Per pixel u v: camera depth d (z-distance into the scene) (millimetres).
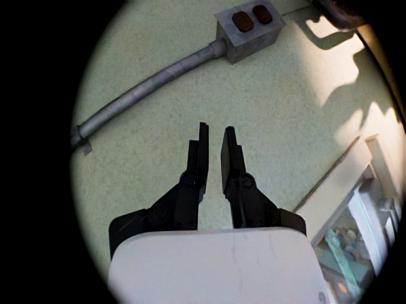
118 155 198
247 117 247
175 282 51
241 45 227
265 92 262
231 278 56
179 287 50
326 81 298
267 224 94
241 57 255
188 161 102
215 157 226
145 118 214
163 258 55
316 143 266
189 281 52
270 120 255
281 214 99
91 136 193
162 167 208
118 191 191
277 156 246
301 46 300
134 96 198
